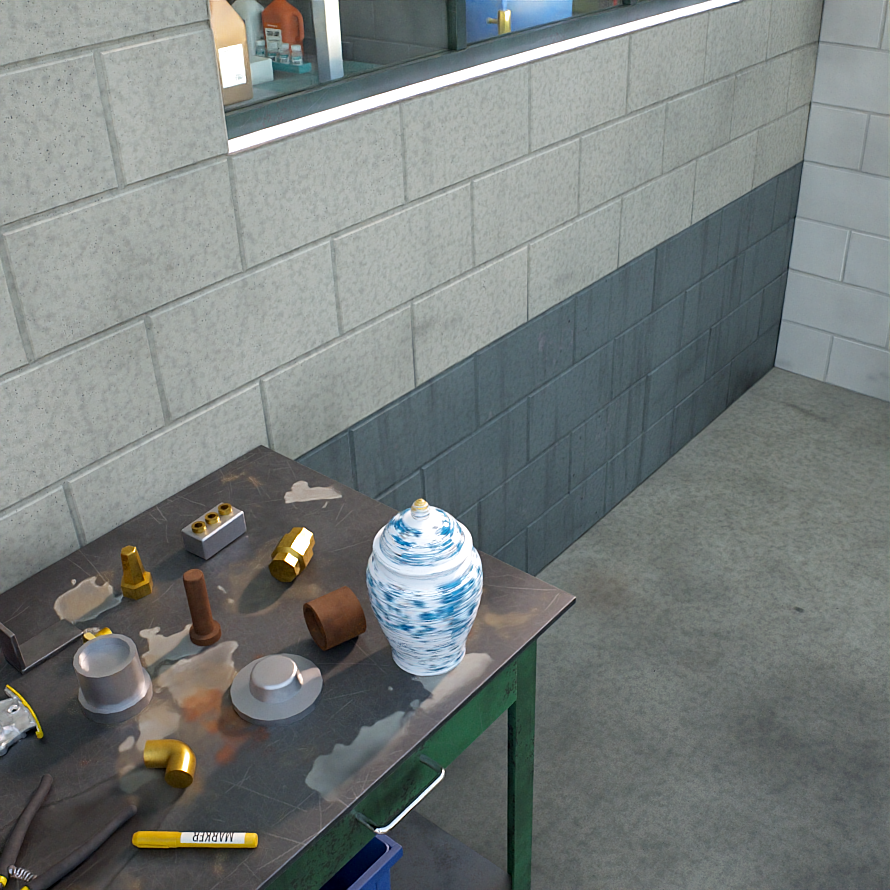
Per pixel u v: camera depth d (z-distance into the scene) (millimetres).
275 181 1674
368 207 1866
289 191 1705
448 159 1996
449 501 2400
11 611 1473
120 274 1501
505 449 2521
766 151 3174
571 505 2903
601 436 2911
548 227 2350
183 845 1117
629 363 2900
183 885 1085
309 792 1188
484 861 1873
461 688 1323
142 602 1484
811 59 3224
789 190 3429
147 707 1308
